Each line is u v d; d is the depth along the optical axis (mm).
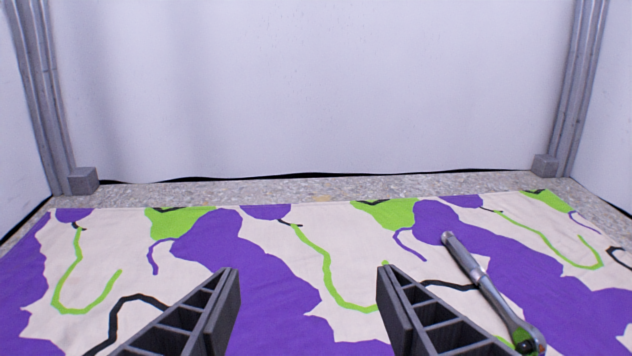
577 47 496
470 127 575
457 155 593
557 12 488
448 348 68
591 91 517
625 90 438
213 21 444
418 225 433
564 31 512
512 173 594
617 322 261
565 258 360
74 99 466
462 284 331
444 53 509
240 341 264
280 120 530
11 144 381
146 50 449
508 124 573
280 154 553
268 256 371
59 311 264
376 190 523
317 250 383
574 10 501
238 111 507
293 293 320
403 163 576
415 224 435
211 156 534
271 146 544
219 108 499
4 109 365
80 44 430
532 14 485
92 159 513
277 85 506
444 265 360
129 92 461
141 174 516
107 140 497
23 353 218
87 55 437
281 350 258
